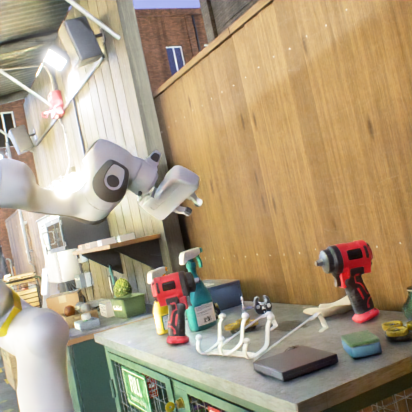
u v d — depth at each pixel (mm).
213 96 2422
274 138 2066
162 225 2833
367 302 1492
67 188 4504
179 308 1712
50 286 5008
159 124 2983
